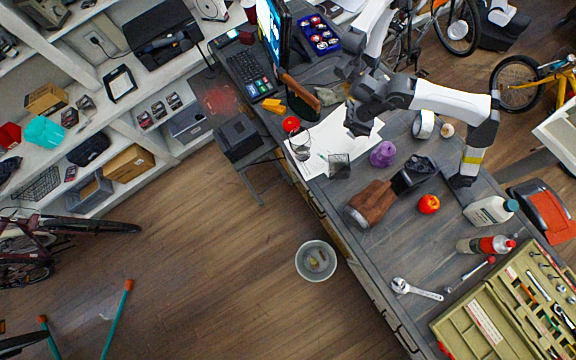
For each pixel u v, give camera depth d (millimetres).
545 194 1145
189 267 1710
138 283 1706
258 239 1727
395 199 775
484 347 656
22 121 1306
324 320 1513
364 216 716
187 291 1656
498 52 2038
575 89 1237
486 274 729
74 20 957
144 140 1538
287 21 737
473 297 706
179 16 1150
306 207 1764
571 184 1591
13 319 1706
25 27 857
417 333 700
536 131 653
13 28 834
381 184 749
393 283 758
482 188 820
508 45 1899
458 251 760
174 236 1796
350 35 651
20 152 1220
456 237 779
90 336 1607
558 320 632
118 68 1259
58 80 1290
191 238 1777
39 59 1142
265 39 1015
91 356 1559
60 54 1021
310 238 1693
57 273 1798
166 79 1239
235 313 1579
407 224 813
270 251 1692
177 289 1666
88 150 1390
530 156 814
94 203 1803
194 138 1920
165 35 1142
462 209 806
